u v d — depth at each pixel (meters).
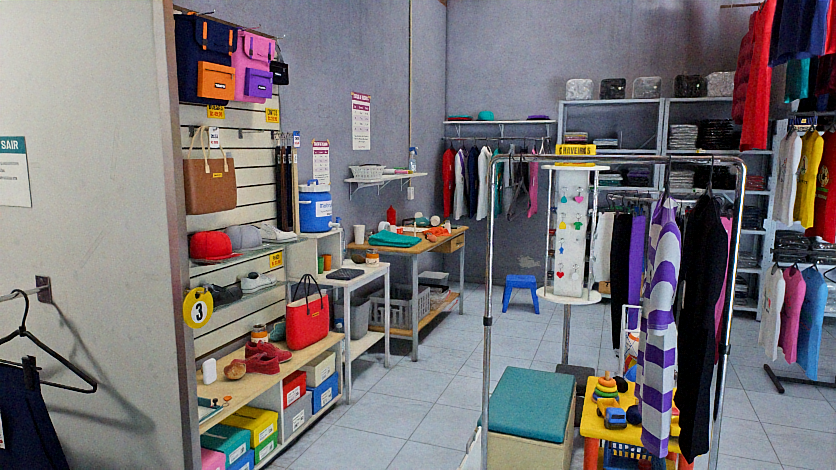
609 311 5.198
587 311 5.194
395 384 3.574
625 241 3.515
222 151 2.535
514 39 5.700
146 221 1.071
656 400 1.547
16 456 1.056
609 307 5.328
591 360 3.997
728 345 1.615
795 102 3.683
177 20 2.282
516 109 5.799
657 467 2.275
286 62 3.208
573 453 2.779
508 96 5.808
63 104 1.102
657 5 5.197
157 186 1.048
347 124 3.959
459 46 5.910
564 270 3.037
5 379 1.049
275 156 3.083
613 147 5.520
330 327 3.908
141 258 1.090
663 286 1.435
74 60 1.074
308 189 3.243
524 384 2.556
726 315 1.608
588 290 2.962
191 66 2.305
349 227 4.088
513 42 5.708
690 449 1.506
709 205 1.494
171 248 1.054
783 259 4.855
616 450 2.439
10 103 1.155
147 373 1.132
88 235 1.132
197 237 2.460
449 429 3.008
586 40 5.460
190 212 2.395
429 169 5.699
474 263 6.217
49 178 1.147
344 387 3.525
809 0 2.751
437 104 5.811
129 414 1.169
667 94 5.280
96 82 1.063
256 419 2.581
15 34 1.119
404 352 4.131
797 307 3.382
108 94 1.056
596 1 5.375
